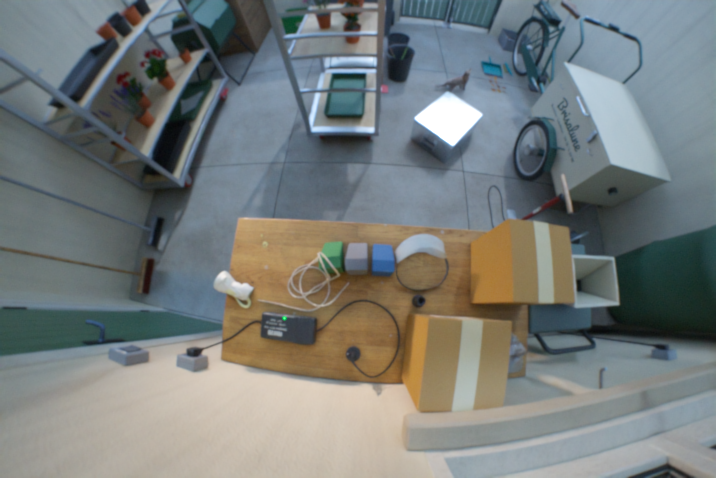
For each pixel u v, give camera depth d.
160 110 1.373
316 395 0.517
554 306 0.805
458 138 1.581
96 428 0.193
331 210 1.720
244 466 0.224
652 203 1.122
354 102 1.737
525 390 0.513
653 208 1.115
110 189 1.347
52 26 0.679
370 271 0.723
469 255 0.728
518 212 1.691
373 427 0.379
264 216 1.723
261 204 1.749
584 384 0.474
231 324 0.687
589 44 1.453
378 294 0.705
